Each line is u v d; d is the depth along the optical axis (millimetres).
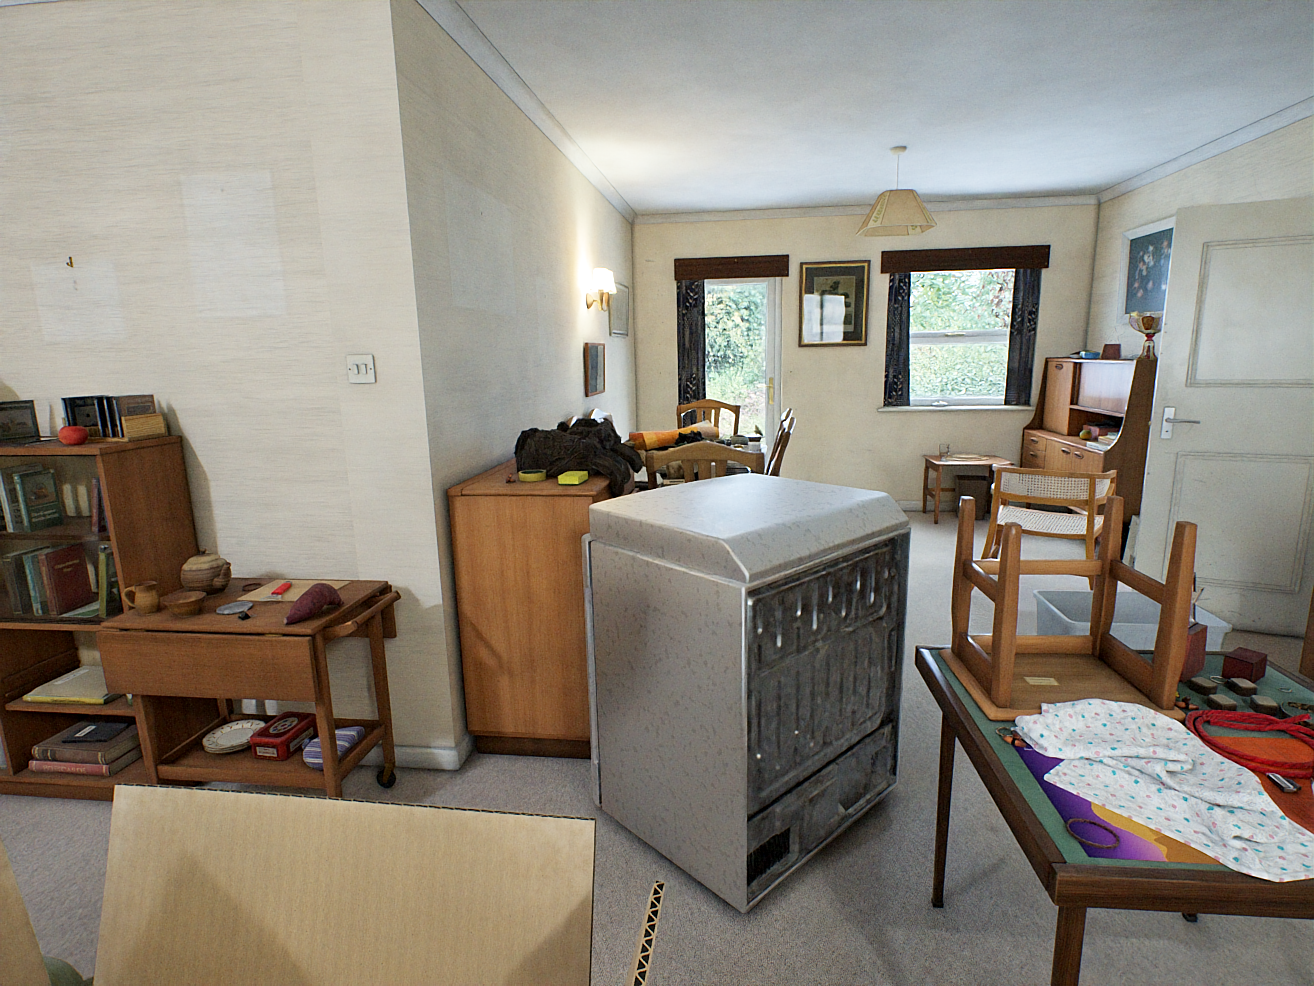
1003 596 1314
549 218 3503
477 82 2578
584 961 365
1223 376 3263
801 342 5877
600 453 2528
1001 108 3365
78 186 2169
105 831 2135
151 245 2179
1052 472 3610
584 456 2441
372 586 2174
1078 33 2565
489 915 375
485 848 379
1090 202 5419
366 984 380
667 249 5878
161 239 2171
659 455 2700
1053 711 1329
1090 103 3321
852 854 1972
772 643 1673
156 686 1915
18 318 2284
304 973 386
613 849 2011
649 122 3462
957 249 5591
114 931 403
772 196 5202
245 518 2328
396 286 2110
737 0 2270
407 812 389
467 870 379
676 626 1745
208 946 395
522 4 2267
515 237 3000
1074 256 5514
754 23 2433
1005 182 4909
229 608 1989
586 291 4295
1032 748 1249
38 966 379
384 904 384
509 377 2933
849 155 4134
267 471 2284
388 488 2244
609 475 2426
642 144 3827
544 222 3418
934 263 5632
